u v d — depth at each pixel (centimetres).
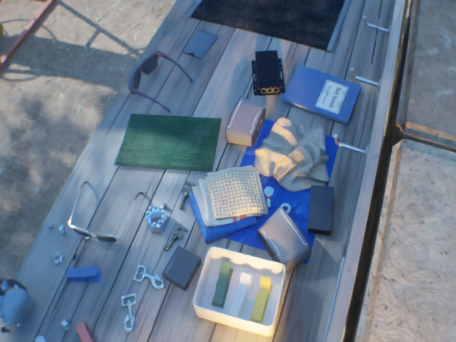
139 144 119.8
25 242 203.2
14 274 194.1
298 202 109.5
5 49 281.4
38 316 94.7
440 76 104.4
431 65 106.5
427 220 84.3
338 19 145.1
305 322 93.8
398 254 80.8
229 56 137.4
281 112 124.8
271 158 112.1
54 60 271.5
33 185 220.8
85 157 118.5
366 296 77.2
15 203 215.1
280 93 128.3
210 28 144.8
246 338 92.4
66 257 102.7
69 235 105.9
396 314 74.8
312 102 124.6
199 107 126.7
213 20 146.4
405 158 91.8
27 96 255.5
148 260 102.3
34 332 92.6
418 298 76.1
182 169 114.8
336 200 109.6
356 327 79.1
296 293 97.4
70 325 93.1
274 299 96.4
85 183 111.8
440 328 72.8
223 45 140.2
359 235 70.3
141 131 122.4
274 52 133.5
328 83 128.3
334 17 145.7
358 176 113.1
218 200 106.7
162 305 96.5
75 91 255.7
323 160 113.0
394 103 146.7
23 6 306.9
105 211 109.4
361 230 70.8
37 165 227.6
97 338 92.3
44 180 222.3
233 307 93.9
